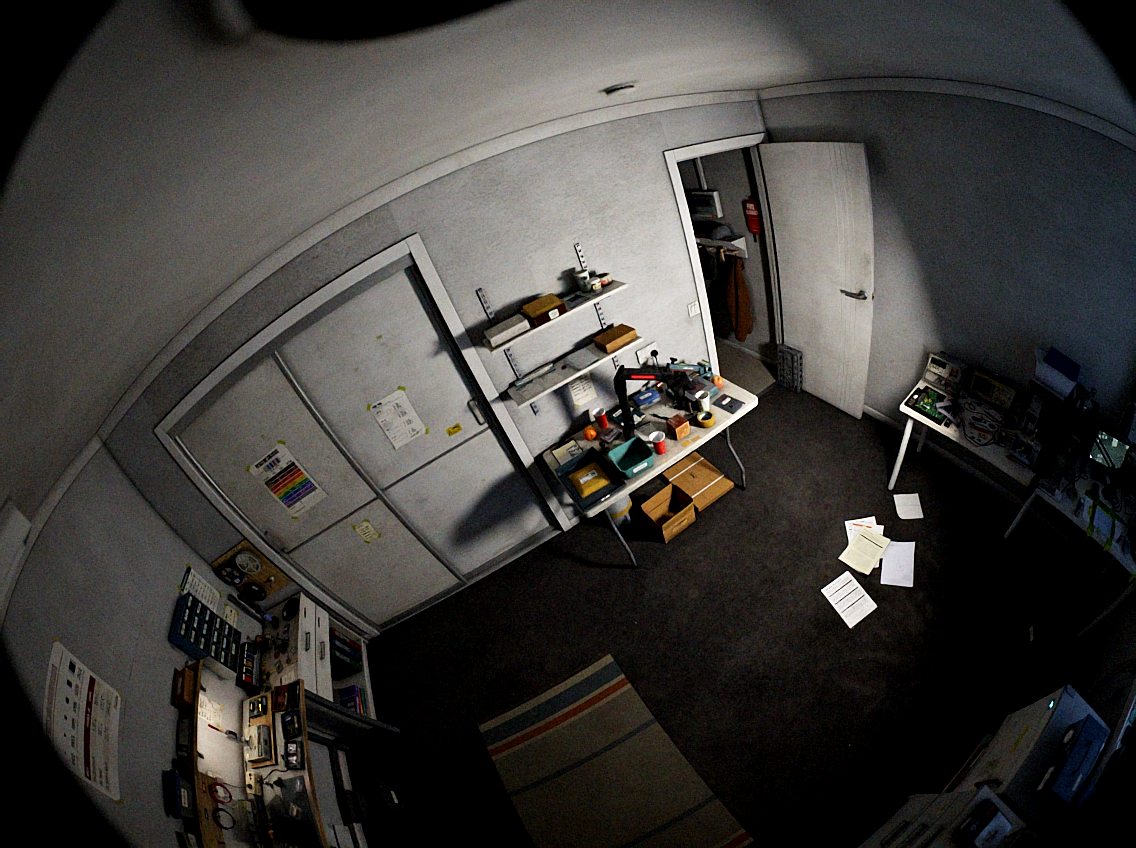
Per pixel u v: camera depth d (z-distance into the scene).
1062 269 0.771
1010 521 1.445
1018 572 1.202
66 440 0.446
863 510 2.075
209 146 0.224
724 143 1.988
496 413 2.139
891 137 1.343
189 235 0.401
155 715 0.549
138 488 1.192
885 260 1.880
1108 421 0.684
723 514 2.472
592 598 2.295
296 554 1.920
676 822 1.105
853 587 1.744
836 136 1.656
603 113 1.627
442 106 0.648
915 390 1.709
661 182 1.970
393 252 1.540
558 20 0.382
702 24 0.497
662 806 1.195
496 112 0.938
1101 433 0.675
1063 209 0.612
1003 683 0.837
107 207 0.128
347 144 0.574
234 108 0.197
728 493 2.589
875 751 1.014
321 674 1.652
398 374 1.869
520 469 2.467
